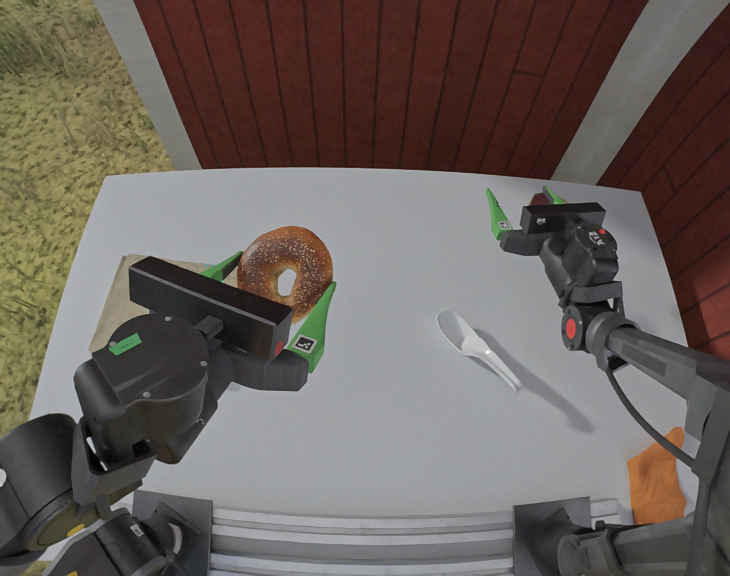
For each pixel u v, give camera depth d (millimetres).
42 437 190
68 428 207
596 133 1203
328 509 567
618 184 1144
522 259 757
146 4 853
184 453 248
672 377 294
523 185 835
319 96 1169
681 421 623
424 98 1161
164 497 520
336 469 594
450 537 517
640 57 919
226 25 932
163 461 254
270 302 273
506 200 816
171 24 913
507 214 801
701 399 239
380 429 622
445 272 741
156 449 245
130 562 359
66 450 193
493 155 1362
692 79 785
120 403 180
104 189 812
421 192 816
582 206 519
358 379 655
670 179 889
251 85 1126
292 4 885
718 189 729
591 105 1102
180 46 980
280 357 304
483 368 667
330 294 389
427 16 908
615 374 663
